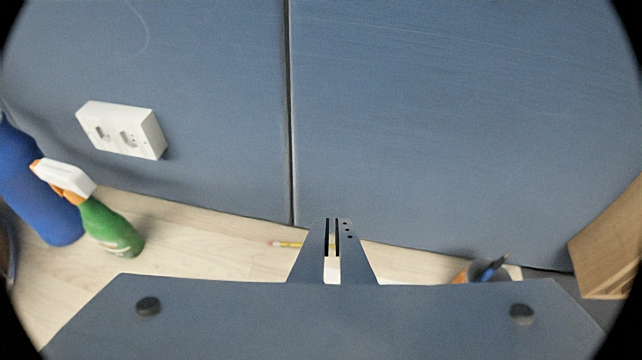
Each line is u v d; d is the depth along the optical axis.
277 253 0.538
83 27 0.331
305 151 0.420
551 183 0.373
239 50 0.323
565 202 0.393
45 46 0.362
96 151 0.529
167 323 0.066
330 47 0.301
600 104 0.277
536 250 0.492
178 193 0.578
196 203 0.592
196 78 0.362
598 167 0.336
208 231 0.561
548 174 0.363
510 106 0.307
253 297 0.077
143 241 0.528
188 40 0.324
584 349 0.052
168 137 0.456
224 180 0.513
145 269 0.501
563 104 0.289
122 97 0.410
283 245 0.544
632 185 0.335
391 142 0.378
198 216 0.582
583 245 0.417
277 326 0.067
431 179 0.413
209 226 0.569
